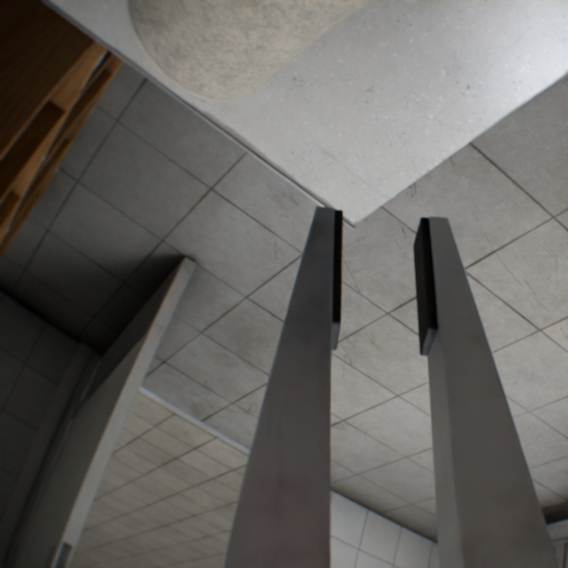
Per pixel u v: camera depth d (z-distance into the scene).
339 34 0.437
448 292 0.160
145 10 0.350
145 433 3.114
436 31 0.424
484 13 0.409
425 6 0.412
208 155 1.777
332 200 0.548
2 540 2.094
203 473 3.316
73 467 1.881
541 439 2.508
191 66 0.361
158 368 2.636
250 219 1.929
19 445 2.295
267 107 0.491
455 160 1.656
